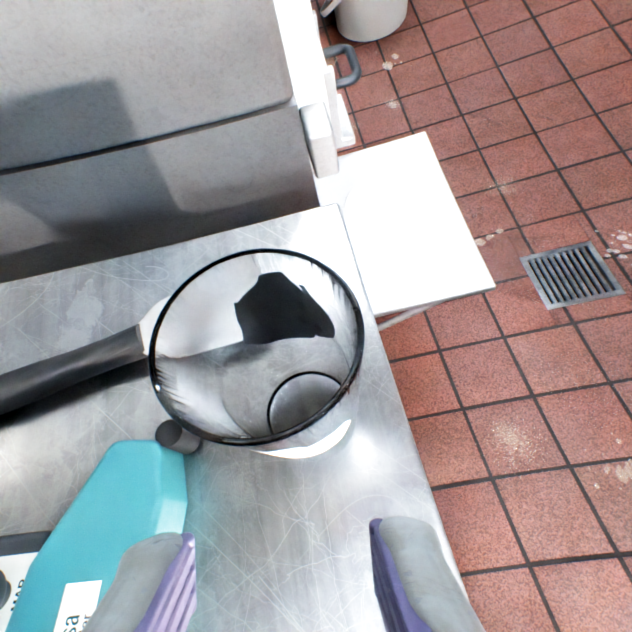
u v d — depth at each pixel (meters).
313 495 0.301
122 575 0.096
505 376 1.197
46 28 0.284
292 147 0.383
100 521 0.276
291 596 0.281
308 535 0.292
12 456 0.349
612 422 1.120
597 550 1.026
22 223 0.408
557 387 1.168
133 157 0.365
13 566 0.276
